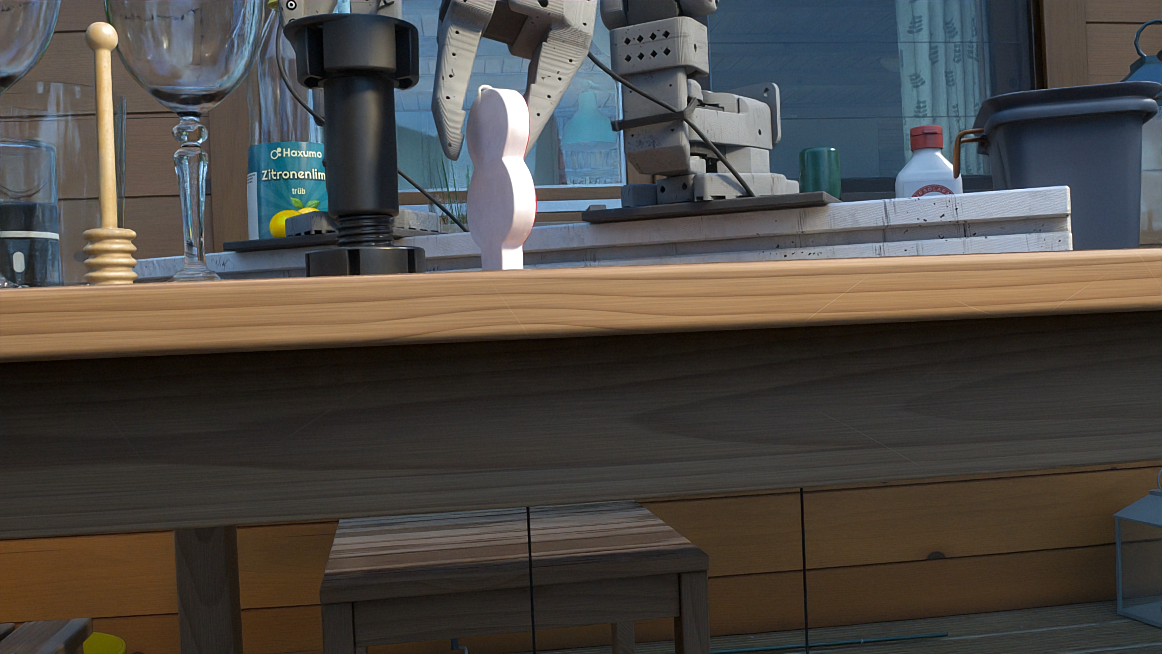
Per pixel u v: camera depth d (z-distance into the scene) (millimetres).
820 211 575
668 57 575
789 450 434
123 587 2075
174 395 399
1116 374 456
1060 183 781
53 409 392
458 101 431
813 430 436
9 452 390
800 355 435
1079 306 372
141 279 779
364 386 409
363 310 336
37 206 541
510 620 1094
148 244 2080
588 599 1110
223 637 1000
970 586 2287
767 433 433
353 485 408
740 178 587
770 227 587
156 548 2083
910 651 2060
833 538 2250
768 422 433
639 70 583
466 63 434
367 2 528
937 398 444
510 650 2168
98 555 2069
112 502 395
